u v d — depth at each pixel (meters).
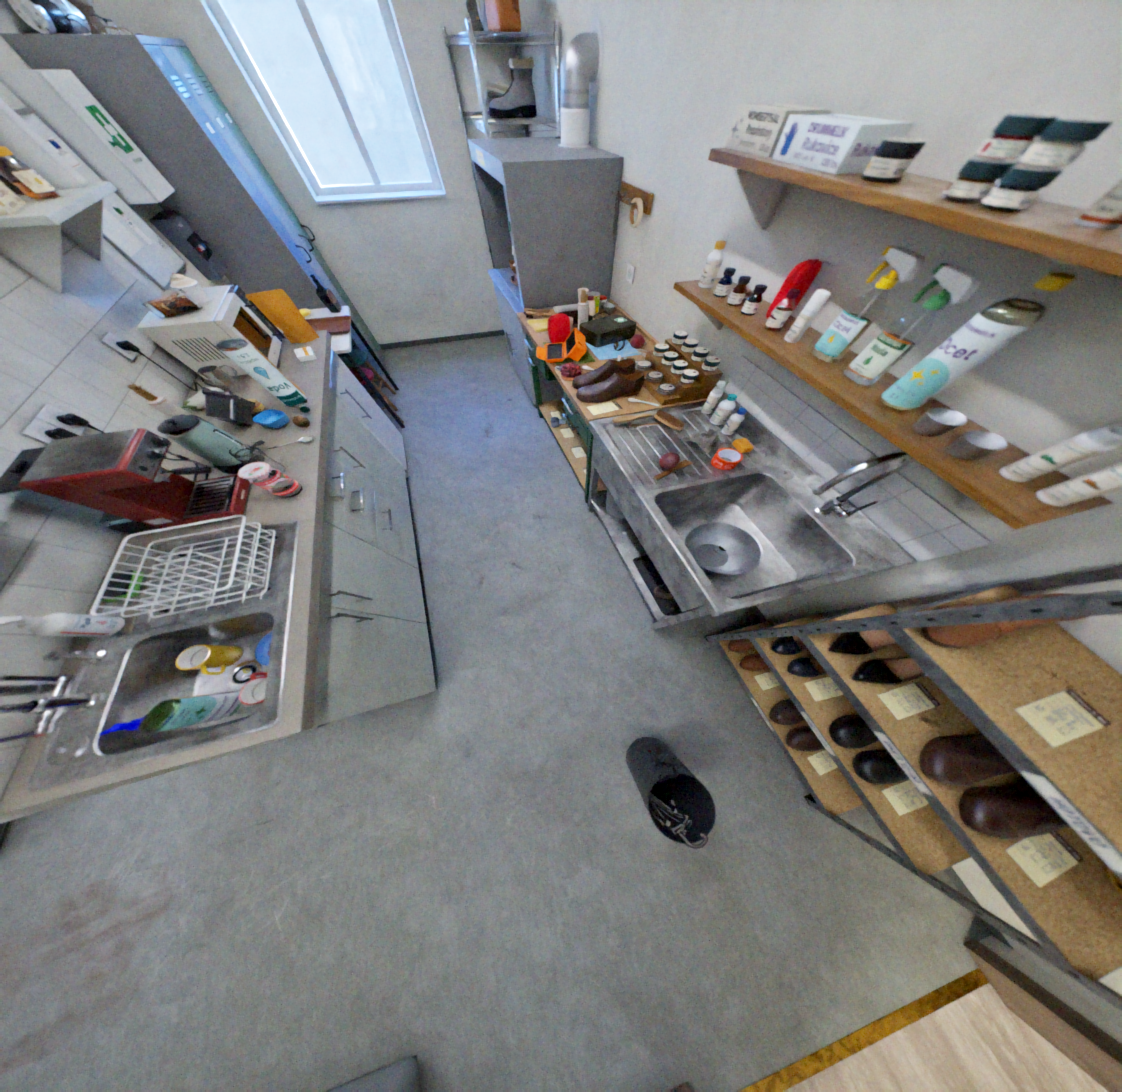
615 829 1.213
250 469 0.924
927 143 0.596
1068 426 0.564
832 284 0.819
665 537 0.980
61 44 1.195
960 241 0.601
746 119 0.731
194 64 1.589
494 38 1.760
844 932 1.072
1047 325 0.547
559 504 2.094
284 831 1.208
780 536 1.168
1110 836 0.477
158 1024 0.967
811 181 0.626
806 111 0.664
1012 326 0.508
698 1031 0.962
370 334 2.952
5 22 1.194
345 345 1.871
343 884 1.131
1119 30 0.417
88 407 0.986
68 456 0.746
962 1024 0.970
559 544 1.922
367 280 2.647
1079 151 0.409
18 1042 0.948
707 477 1.117
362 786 1.283
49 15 1.216
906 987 1.009
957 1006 0.989
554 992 1.002
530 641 1.603
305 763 1.324
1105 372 0.513
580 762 1.328
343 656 0.917
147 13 1.499
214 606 0.832
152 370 1.231
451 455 2.348
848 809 1.162
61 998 0.993
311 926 1.076
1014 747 0.544
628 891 1.123
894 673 0.854
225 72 1.677
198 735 0.669
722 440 1.226
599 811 1.242
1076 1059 0.845
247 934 1.066
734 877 1.143
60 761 0.638
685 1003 0.991
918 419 0.672
